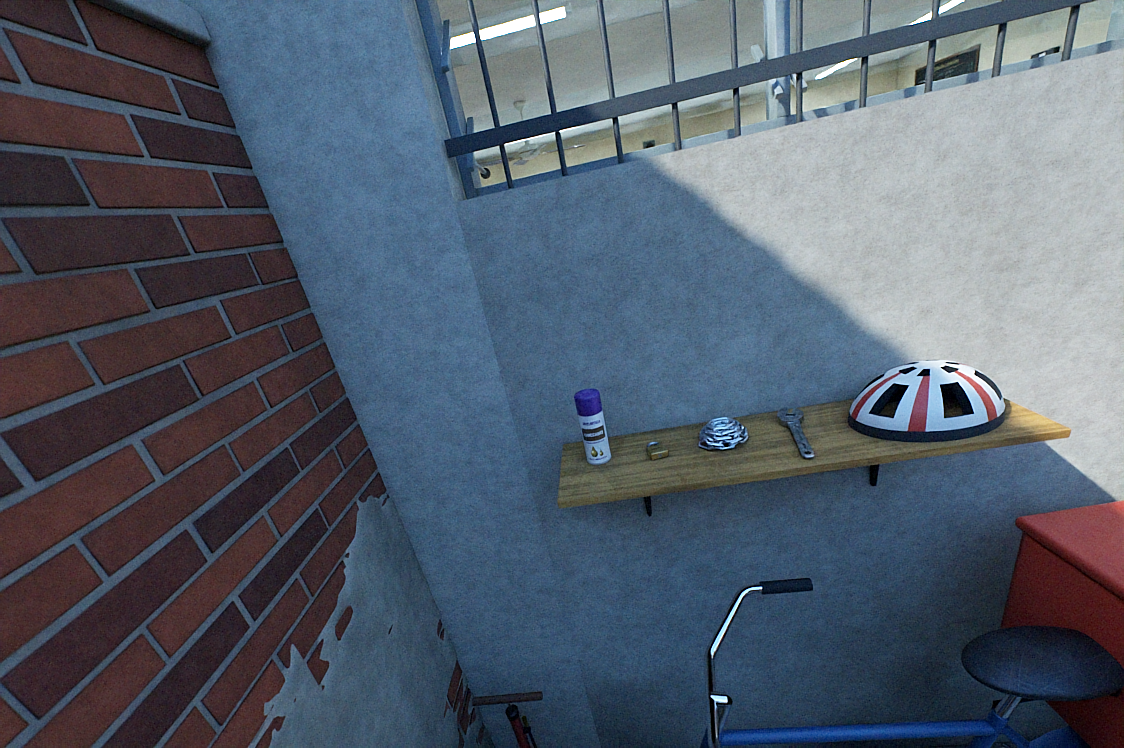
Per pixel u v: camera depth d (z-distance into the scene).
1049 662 0.841
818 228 0.940
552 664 1.499
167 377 0.690
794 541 1.256
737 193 0.921
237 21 0.847
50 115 0.593
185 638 0.653
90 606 0.551
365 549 1.101
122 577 0.591
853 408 0.967
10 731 0.466
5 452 0.500
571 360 1.079
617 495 0.925
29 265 0.548
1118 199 0.894
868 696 1.487
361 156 0.927
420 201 0.956
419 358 1.095
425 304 1.042
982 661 0.877
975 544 1.231
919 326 1.009
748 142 0.885
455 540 1.312
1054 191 0.893
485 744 1.610
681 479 0.922
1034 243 0.932
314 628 0.901
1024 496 1.166
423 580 1.360
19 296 0.530
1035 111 0.844
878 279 0.974
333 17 0.838
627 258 0.981
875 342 1.028
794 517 1.225
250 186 0.927
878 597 1.320
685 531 1.260
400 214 0.968
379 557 1.155
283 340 0.948
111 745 0.547
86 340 0.593
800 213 0.930
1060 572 0.910
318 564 0.943
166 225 0.729
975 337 1.013
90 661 0.540
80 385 0.576
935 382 0.872
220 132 0.874
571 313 1.034
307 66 0.870
